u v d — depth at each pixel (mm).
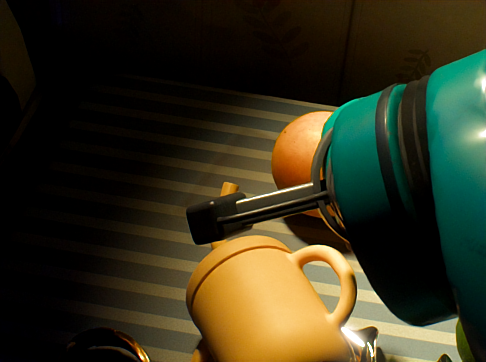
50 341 532
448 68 265
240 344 468
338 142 264
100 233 603
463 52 788
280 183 607
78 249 590
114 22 814
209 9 792
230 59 824
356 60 807
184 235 610
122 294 565
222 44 814
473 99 245
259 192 649
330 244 617
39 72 862
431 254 249
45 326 540
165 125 696
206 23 802
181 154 672
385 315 575
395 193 247
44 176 639
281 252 520
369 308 578
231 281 495
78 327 542
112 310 555
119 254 590
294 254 520
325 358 462
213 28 805
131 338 515
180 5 793
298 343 458
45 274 571
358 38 792
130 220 615
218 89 738
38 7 814
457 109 246
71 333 538
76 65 851
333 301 579
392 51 796
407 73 809
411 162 249
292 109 727
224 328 481
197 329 551
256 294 483
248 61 823
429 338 564
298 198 394
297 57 813
